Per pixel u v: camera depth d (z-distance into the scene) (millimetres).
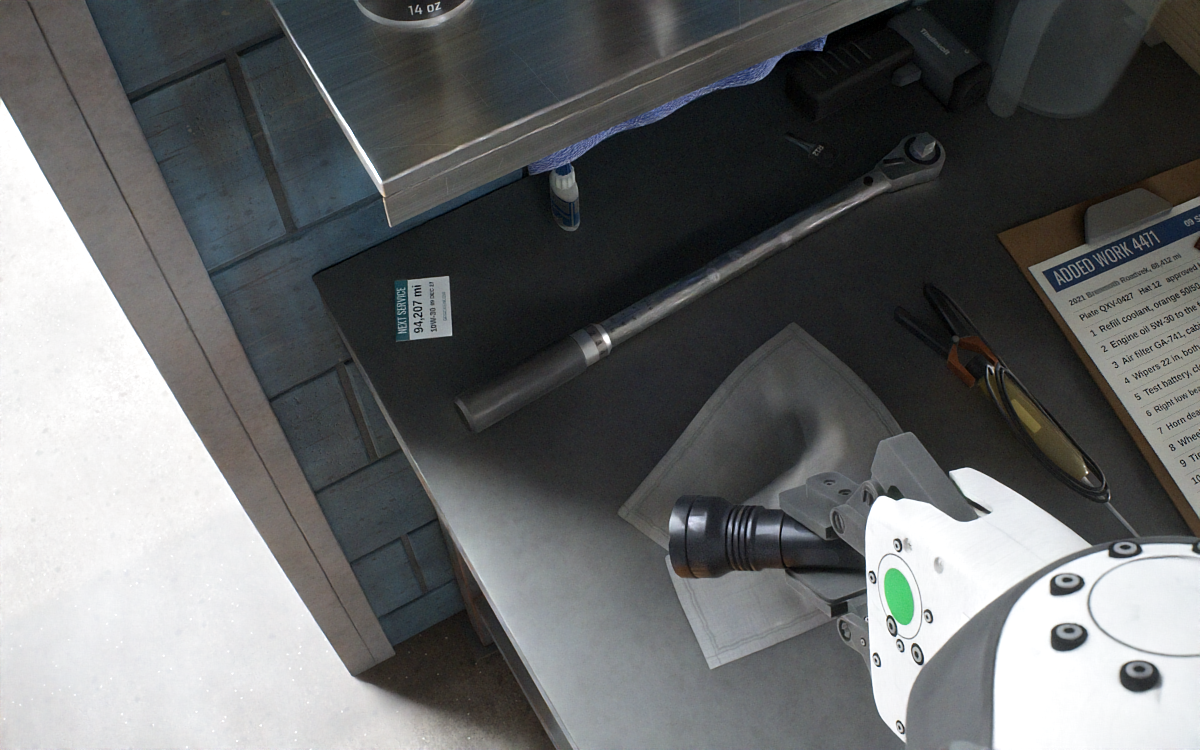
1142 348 985
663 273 1026
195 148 852
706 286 996
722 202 1061
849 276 1024
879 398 969
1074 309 1003
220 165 878
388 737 1714
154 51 767
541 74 602
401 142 582
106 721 1720
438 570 1646
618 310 1009
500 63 606
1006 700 211
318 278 1026
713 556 538
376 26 619
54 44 705
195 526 1868
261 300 1022
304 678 1755
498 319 1006
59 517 1875
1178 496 923
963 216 1054
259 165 900
